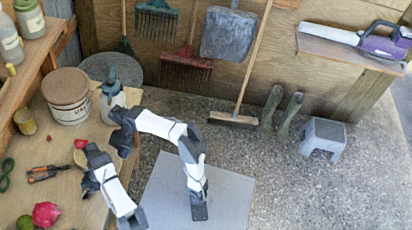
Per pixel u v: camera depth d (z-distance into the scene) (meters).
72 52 2.492
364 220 2.281
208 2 2.093
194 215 1.343
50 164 1.362
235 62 2.479
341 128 2.526
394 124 2.933
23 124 1.351
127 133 1.230
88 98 1.466
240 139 2.612
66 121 1.467
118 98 1.413
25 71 1.104
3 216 1.189
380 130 2.863
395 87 3.271
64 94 1.374
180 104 2.759
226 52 2.290
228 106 2.811
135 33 2.225
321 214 2.281
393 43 1.915
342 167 2.559
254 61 2.444
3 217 1.186
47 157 1.380
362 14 1.981
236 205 1.404
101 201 1.293
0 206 1.211
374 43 1.924
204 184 1.302
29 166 1.340
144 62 2.609
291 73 2.487
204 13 2.166
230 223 1.349
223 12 1.972
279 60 2.401
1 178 1.267
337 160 2.578
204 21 2.031
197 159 1.100
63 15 2.178
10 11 1.212
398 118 2.989
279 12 2.076
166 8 2.080
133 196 2.204
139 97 1.655
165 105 2.733
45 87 1.385
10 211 1.206
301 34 2.072
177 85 2.776
